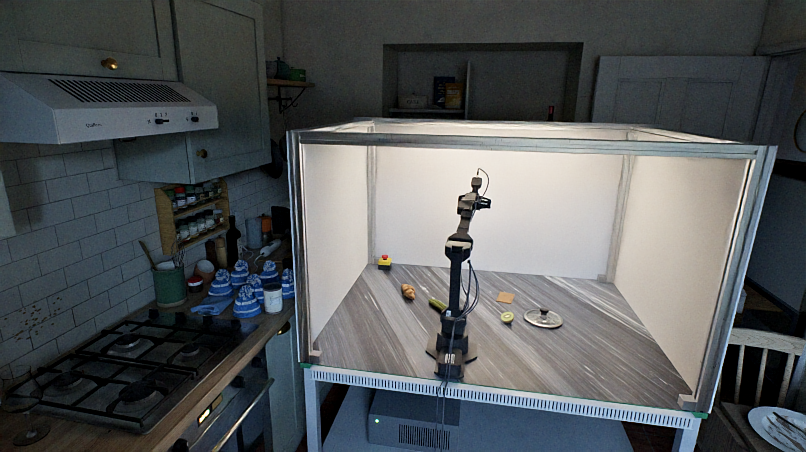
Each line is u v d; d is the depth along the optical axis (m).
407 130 2.468
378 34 2.752
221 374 1.394
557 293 2.310
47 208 1.408
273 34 2.760
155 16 1.376
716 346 1.378
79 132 0.998
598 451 1.986
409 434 1.955
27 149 1.334
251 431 1.770
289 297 1.927
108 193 1.631
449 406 2.019
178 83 1.471
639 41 2.465
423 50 3.101
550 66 3.027
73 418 1.187
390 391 2.116
